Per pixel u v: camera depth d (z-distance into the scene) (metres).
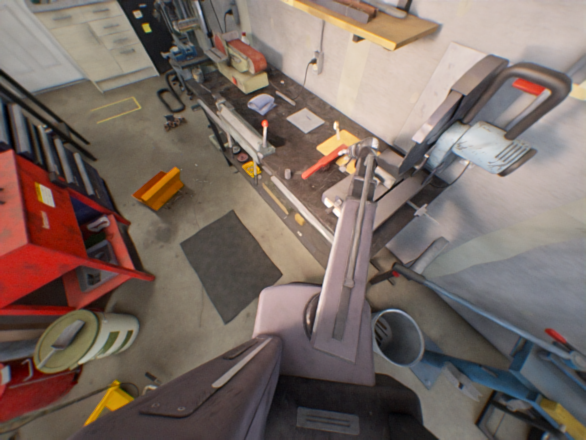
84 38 2.486
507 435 1.194
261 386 0.207
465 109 0.569
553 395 0.568
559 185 0.703
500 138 0.539
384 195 0.932
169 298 1.546
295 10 1.143
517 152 0.521
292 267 1.676
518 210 0.838
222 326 1.455
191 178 2.148
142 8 2.598
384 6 0.718
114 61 2.774
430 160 0.795
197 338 1.416
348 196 0.551
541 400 0.571
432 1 0.693
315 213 0.904
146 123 2.599
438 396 1.275
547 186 0.728
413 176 0.922
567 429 0.533
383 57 0.914
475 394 0.957
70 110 2.712
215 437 0.099
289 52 1.365
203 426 0.100
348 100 1.200
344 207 0.540
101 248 1.518
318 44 1.148
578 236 0.740
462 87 0.460
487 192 0.891
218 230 1.836
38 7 2.147
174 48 2.503
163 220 1.888
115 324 1.258
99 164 2.233
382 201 0.851
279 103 1.329
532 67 0.410
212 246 1.757
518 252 0.932
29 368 1.065
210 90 1.397
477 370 0.923
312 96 1.374
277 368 0.406
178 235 1.812
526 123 0.476
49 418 1.211
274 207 1.710
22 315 1.132
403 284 1.616
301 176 1.013
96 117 2.646
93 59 2.645
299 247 1.766
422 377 1.312
